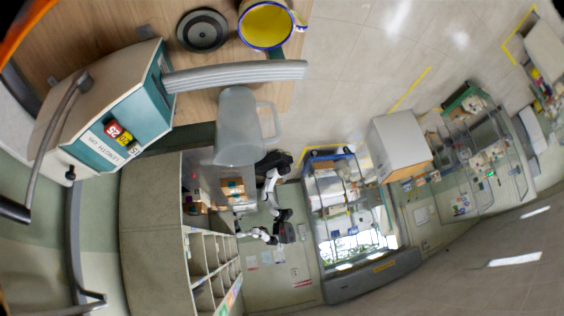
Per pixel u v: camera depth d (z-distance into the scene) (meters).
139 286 0.491
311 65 1.376
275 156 2.675
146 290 0.493
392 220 4.406
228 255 1.500
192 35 0.250
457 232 4.416
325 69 1.437
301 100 1.791
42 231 0.180
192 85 0.286
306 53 1.252
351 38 1.145
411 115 2.191
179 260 0.562
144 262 0.531
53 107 0.156
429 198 4.670
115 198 0.583
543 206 1.689
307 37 1.113
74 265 0.250
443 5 0.730
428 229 4.316
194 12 0.213
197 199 1.139
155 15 0.195
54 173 0.184
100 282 0.365
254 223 3.834
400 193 4.572
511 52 0.880
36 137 0.130
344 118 2.241
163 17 0.206
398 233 4.178
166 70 0.278
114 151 0.236
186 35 0.247
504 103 2.132
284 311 3.252
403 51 1.261
